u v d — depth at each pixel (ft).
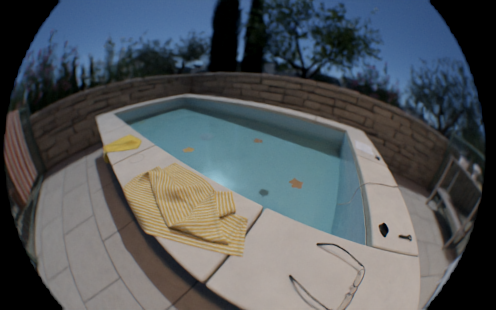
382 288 0.339
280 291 0.553
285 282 0.605
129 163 1.517
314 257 0.745
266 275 0.656
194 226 0.884
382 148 4.807
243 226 0.988
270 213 1.117
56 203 1.513
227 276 0.640
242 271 0.678
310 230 0.957
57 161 2.888
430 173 3.020
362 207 1.287
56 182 2.104
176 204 1.088
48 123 2.075
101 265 1.135
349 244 0.787
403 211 0.940
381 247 0.671
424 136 3.039
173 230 0.876
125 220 2.258
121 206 2.545
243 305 0.475
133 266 1.463
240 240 0.882
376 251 0.653
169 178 1.323
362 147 2.620
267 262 0.739
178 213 1.010
